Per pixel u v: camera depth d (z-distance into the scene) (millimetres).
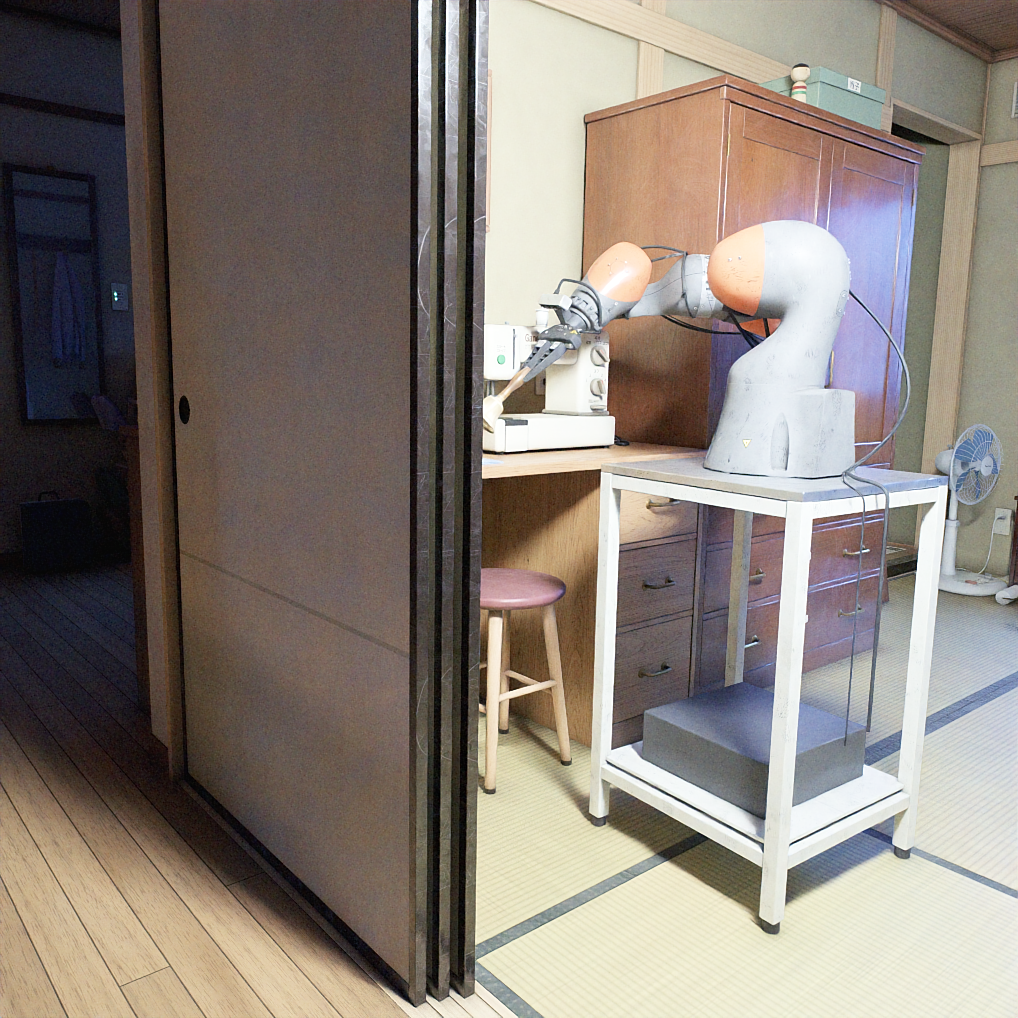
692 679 2323
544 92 2412
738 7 2878
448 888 1283
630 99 2622
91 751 2104
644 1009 1291
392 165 1157
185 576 1864
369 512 1273
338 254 1279
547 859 1679
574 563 2163
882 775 1721
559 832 1778
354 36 1200
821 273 1514
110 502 4192
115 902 1520
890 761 2134
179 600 1898
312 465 1393
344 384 1297
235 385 1590
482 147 1133
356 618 1327
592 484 2094
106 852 1674
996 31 3748
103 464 4150
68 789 1916
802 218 2438
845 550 2802
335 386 1318
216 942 1421
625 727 2188
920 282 4348
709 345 2248
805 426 1528
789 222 1551
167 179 1756
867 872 1657
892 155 2679
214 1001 1290
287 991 1313
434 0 1114
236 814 1757
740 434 1577
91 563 4038
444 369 1161
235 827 1763
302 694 1487
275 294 1441
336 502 1344
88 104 3916
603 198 2481
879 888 1606
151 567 1968
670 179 2299
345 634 1357
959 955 1424
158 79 1743
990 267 4099
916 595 1639
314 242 1330
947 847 1750
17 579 3721
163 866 1631
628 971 1371
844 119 2473
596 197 2501
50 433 3988
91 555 3928
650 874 1636
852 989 1341
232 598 1681
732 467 1575
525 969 1371
